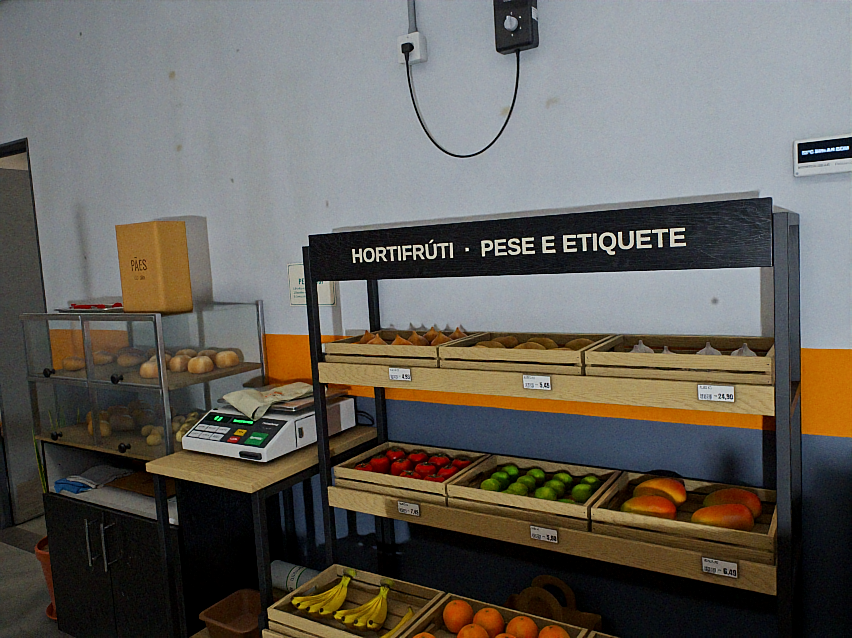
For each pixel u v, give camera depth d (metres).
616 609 1.831
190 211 2.579
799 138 1.480
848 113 1.427
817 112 1.456
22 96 3.113
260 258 2.406
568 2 1.717
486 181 1.897
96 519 2.359
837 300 1.475
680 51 1.589
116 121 2.761
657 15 1.607
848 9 1.407
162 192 2.655
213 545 2.236
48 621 2.845
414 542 2.177
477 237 1.579
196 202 2.555
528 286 1.864
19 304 3.969
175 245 2.208
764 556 1.343
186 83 2.511
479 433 2.001
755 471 1.604
